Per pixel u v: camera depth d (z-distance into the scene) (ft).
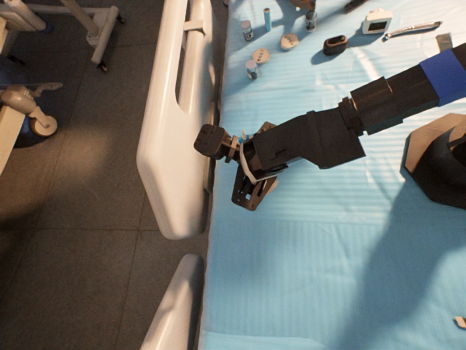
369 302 1.732
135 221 4.502
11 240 4.856
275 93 2.394
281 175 2.125
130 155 4.979
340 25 2.499
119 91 5.575
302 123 0.982
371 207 1.921
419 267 1.749
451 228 1.781
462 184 1.774
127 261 4.294
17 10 4.317
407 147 1.995
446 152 1.720
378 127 0.910
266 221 2.023
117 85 5.643
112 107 5.466
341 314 1.741
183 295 1.927
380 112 0.879
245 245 2.008
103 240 4.503
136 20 6.199
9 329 4.328
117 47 6.027
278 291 1.851
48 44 6.483
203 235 4.181
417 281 1.723
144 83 5.514
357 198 1.956
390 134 2.063
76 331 4.099
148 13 6.197
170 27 1.899
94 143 5.243
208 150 1.331
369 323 1.699
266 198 2.095
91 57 6.081
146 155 1.581
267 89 2.431
